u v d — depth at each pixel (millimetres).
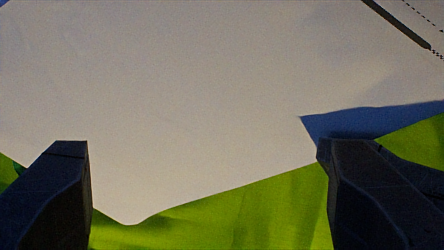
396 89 346
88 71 387
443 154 734
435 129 741
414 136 738
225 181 430
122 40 361
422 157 732
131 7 343
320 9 321
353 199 260
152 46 359
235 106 377
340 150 274
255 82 360
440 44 312
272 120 378
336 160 270
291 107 368
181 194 455
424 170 354
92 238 698
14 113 427
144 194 462
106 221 703
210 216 708
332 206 276
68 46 376
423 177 353
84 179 267
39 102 415
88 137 427
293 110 369
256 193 716
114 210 481
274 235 705
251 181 424
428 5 296
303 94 360
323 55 341
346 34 327
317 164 726
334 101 359
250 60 351
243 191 715
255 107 374
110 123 412
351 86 351
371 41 325
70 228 263
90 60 380
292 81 355
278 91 361
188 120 396
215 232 704
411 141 736
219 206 711
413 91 343
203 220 707
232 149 405
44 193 254
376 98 353
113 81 387
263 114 376
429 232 240
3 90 417
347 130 371
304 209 713
